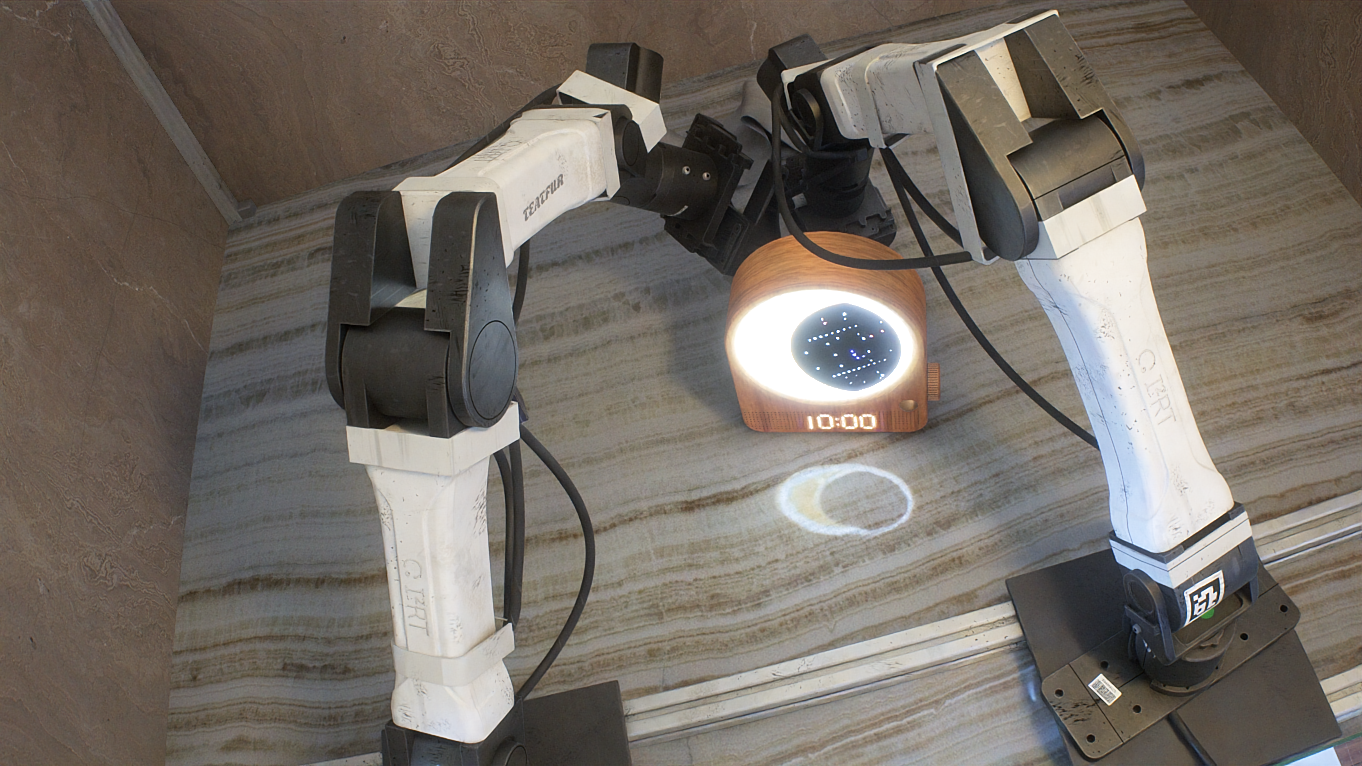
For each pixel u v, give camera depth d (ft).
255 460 3.456
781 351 2.777
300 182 4.272
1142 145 3.476
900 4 4.071
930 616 2.646
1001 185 1.811
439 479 1.863
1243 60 3.603
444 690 2.000
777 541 2.874
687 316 3.431
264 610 3.082
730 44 4.111
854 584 2.747
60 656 2.502
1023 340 3.096
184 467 3.447
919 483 2.886
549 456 2.111
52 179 3.002
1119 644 2.333
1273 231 3.133
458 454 1.849
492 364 1.866
